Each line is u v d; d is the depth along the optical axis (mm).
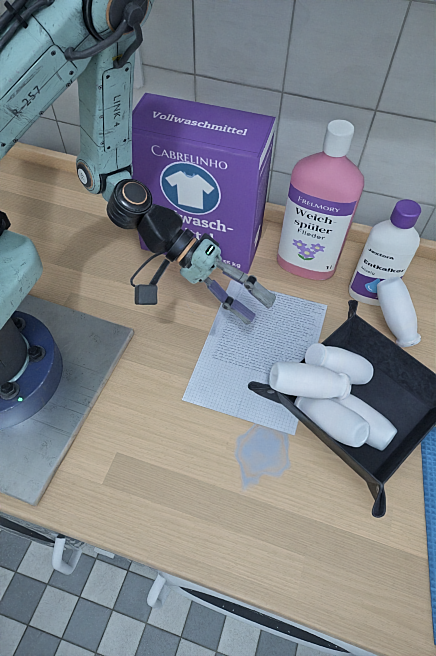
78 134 983
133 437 661
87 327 742
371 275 738
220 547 587
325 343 691
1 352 592
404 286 707
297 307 788
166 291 802
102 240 863
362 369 672
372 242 694
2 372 613
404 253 685
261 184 699
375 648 535
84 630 1301
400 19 648
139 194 571
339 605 556
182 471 637
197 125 666
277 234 880
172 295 798
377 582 570
